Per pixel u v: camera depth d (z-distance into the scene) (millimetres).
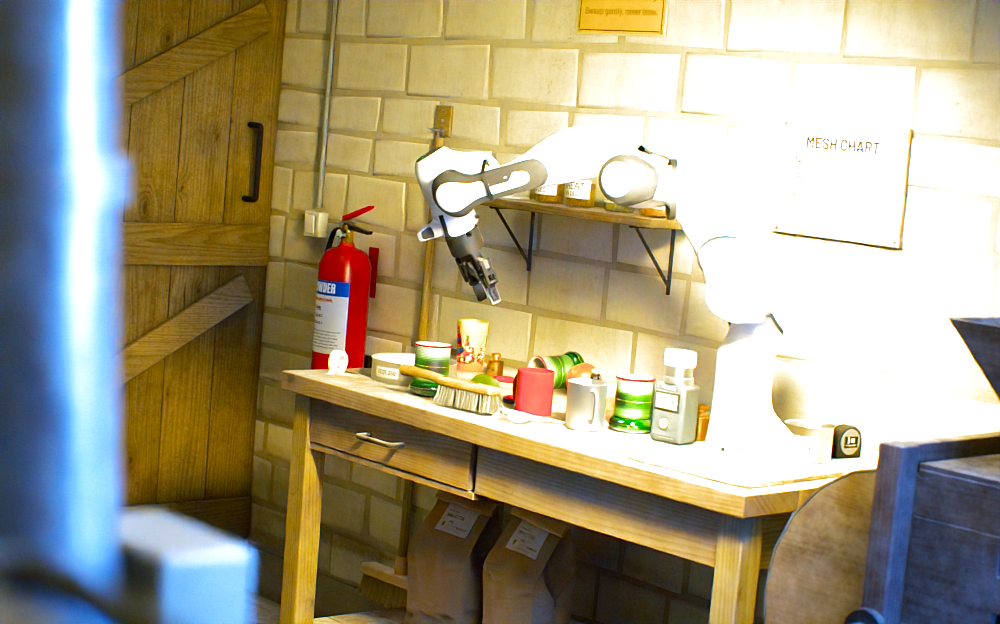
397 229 5123
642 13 4404
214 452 5545
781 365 4102
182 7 5270
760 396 3549
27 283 966
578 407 3891
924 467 3044
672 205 3592
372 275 5188
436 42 4995
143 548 1051
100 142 986
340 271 5058
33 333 971
